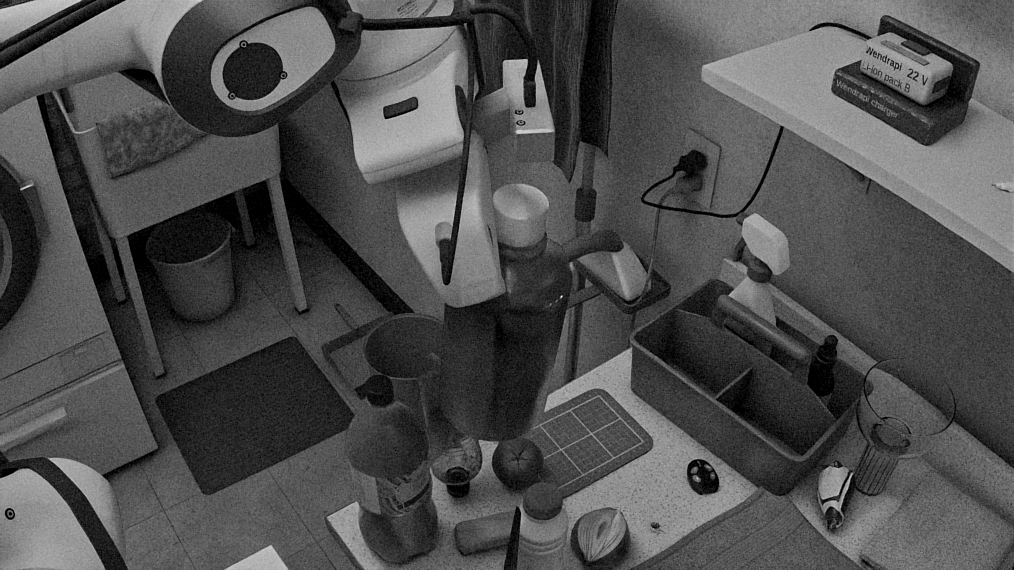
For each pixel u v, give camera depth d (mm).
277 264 2825
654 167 1404
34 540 508
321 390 2393
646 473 1089
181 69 414
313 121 2597
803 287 1227
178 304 2552
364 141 479
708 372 1186
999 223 675
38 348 1782
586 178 1422
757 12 1093
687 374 1222
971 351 1000
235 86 425
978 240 672
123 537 590
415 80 487
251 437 2251
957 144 780
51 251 1687
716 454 1105
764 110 832
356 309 2662
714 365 1170
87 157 1882
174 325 2586
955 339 1017
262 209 3028
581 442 1126
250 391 2381
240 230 2968
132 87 2319
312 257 2856
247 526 2033
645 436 1134
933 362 1062
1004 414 981
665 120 1337
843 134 778
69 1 462
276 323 2606
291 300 2689
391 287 2584
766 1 1071
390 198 2334
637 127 1399
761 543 996
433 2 477
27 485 537
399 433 847
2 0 1333
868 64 805
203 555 1956
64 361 1847
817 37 961
